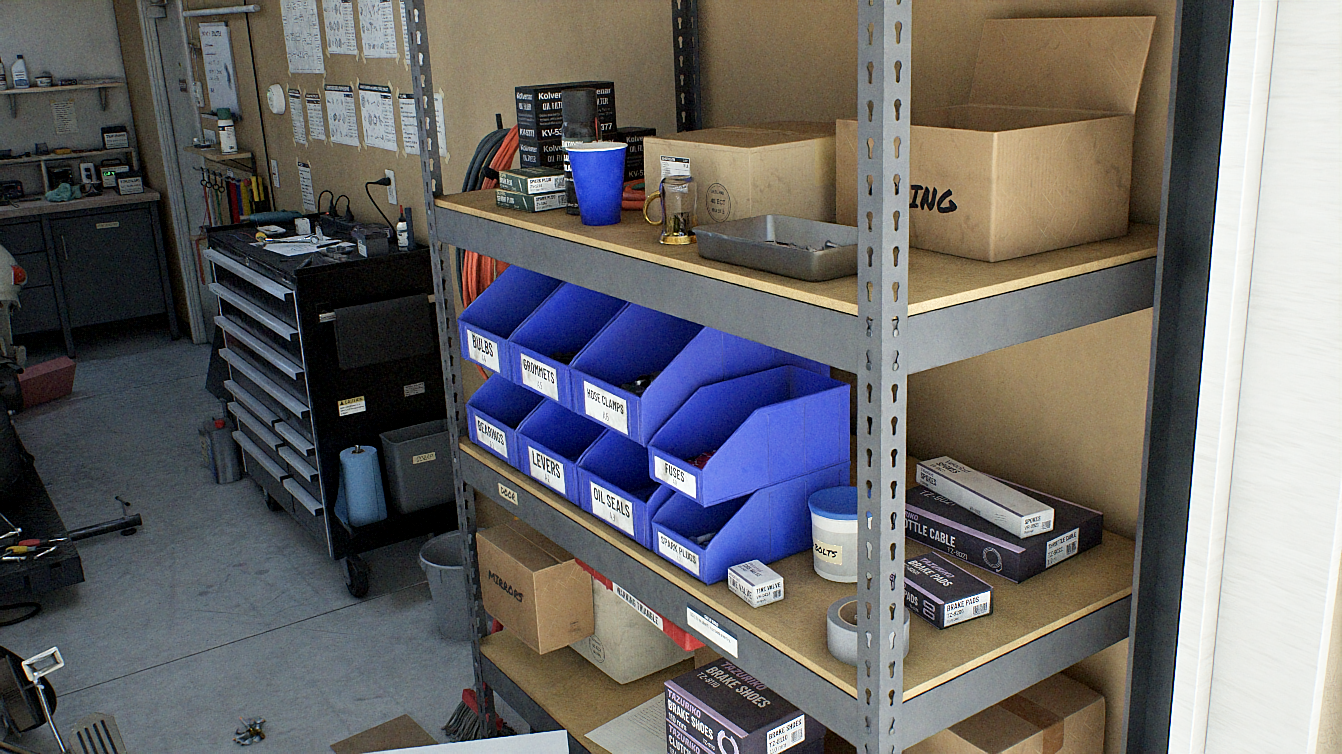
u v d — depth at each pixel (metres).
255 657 3.625
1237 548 1.291
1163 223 1.345
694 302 1.582
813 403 1.774
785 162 1.713
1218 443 1.254
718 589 1.728
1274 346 1.210
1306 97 1.135
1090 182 1.558
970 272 1.450
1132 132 1.580
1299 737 1.275
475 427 2.324
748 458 1.725
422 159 2.229
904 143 1.250
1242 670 1.315
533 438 2.190
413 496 3.828
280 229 4.336
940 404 2.139
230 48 5.359
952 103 1.976
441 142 3.692
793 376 1.913
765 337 1.469
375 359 3.707
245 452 4.610
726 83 2.463
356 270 3.698
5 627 3.879
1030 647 1.576
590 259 1.787
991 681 1.544
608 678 2.360
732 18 2.405
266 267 3.842
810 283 1.432
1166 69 1.649
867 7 1.213
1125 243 1.573
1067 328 1.474
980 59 1.800
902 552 1.388
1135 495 1.832
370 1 3.935
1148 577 1.492
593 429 2.260
